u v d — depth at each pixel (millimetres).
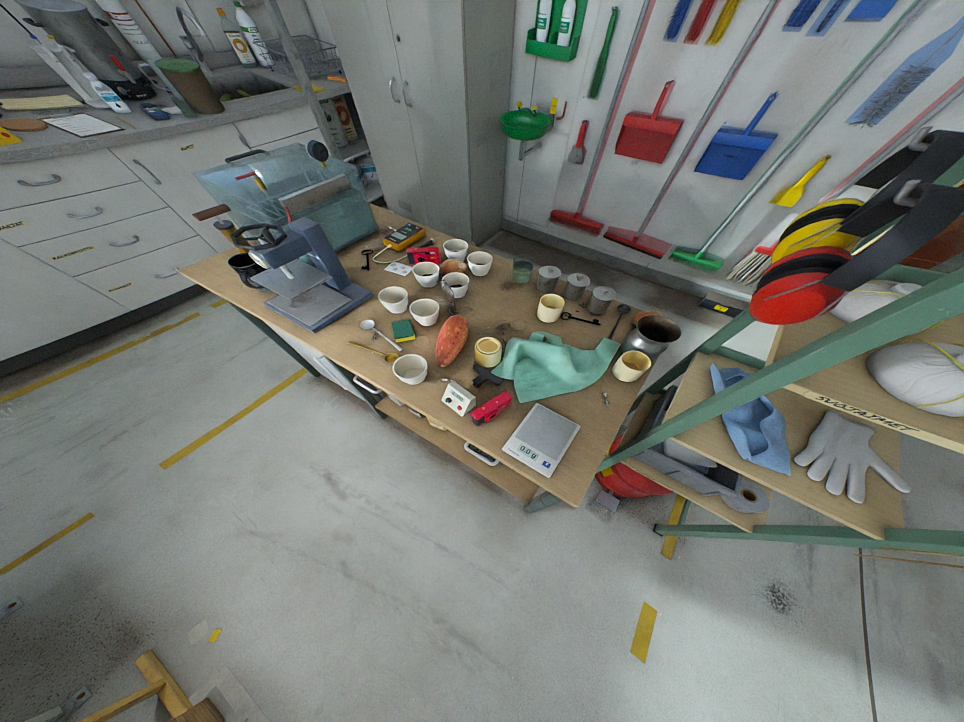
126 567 1362
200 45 2134
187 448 1629
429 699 1159
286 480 1544
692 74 1609
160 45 2030
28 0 1597
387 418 1742
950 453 1748
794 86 1498
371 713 1143
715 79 1586
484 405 783
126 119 1705
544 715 1149
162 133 1700
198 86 1737
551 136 2113
